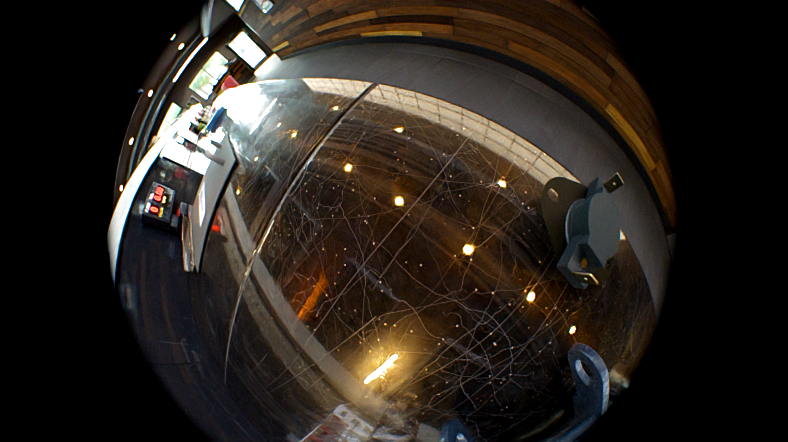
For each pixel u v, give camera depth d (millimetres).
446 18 737
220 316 124
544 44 436
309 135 121
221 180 166
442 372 63
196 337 143
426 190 85
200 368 96
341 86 127
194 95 2182
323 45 1714
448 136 87
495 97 839
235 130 211
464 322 67
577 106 627
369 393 69
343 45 1607
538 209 67
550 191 66
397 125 98
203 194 199
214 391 82
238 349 106
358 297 83
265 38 1693
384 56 1239
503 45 707
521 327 58
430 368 65
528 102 765
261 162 138
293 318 92
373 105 108
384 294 80
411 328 73
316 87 142
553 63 520
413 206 85
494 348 59
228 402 88
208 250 156
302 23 1240
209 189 186
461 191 80
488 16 523
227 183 163
